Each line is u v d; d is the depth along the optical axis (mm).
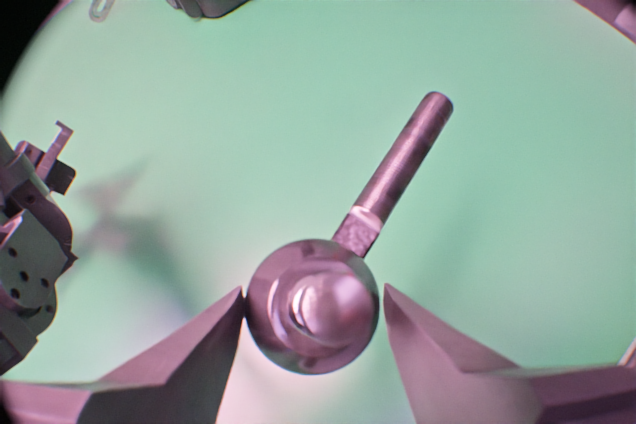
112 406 51
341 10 413
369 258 307
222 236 323
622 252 292
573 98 349
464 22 394
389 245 309
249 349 288
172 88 390
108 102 393
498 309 285
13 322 132
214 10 410
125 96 393
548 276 291
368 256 307
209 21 426
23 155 176
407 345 102
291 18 414
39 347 299
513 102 351
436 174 329
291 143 351
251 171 344
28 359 296
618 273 286
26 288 142
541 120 342
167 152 360
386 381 273
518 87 358
